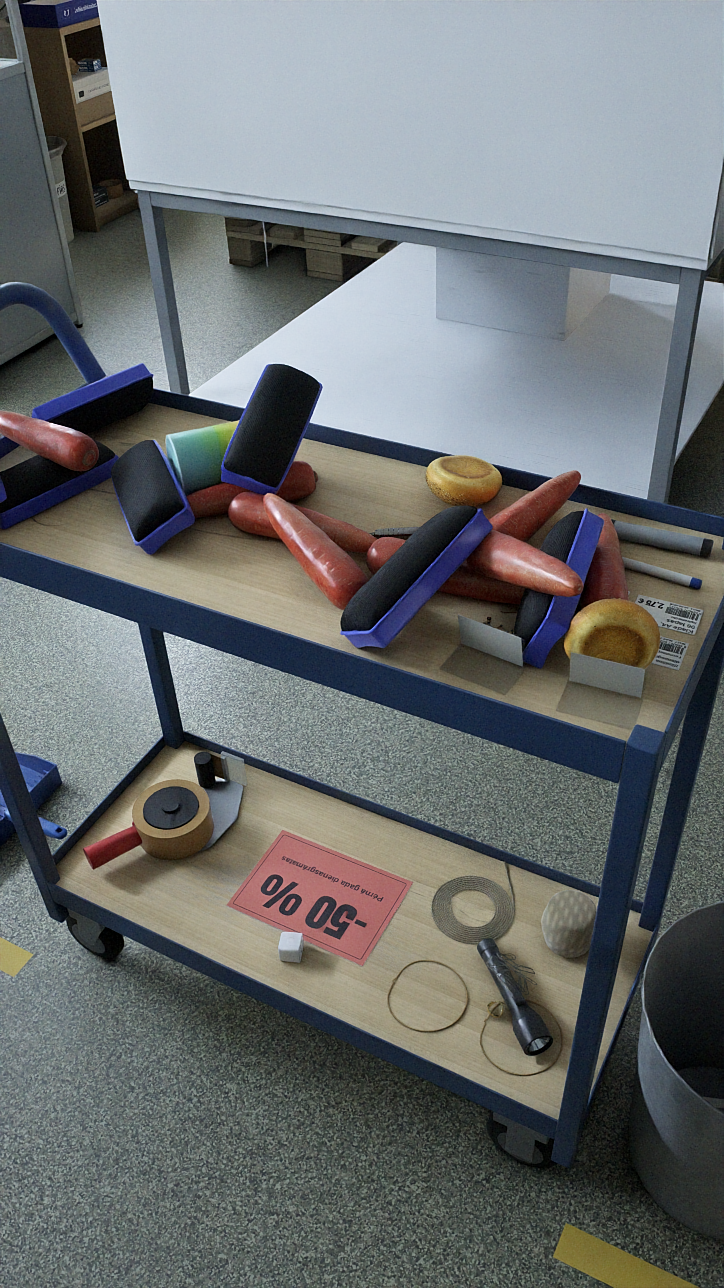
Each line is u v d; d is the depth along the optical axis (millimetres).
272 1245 1281
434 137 1823
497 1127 1309
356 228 2022
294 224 2083
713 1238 1263
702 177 1648
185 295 3615
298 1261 1266
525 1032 1235
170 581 989
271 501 993
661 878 1302
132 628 2223
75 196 4110
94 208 4111
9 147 2976
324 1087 1436
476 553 898
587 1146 1358
